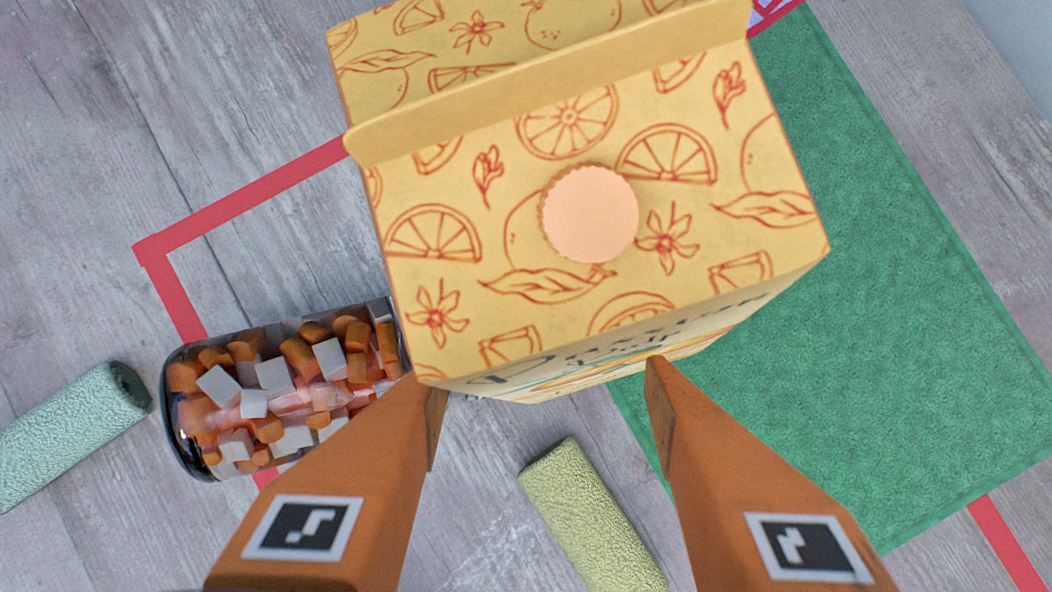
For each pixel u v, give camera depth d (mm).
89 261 635
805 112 664
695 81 131
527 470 569
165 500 606
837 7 685
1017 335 636
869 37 681
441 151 134
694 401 164
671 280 138
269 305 632
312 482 125
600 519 559
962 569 610
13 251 636
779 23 677
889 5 686
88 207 643
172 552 600
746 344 631
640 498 614
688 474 143
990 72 678
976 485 616
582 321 140
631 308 139
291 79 664
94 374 572
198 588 596
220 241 640
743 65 130
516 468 615
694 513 137
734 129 132
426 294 139
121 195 645
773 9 672
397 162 134
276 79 664
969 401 627
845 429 621
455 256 138
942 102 672
